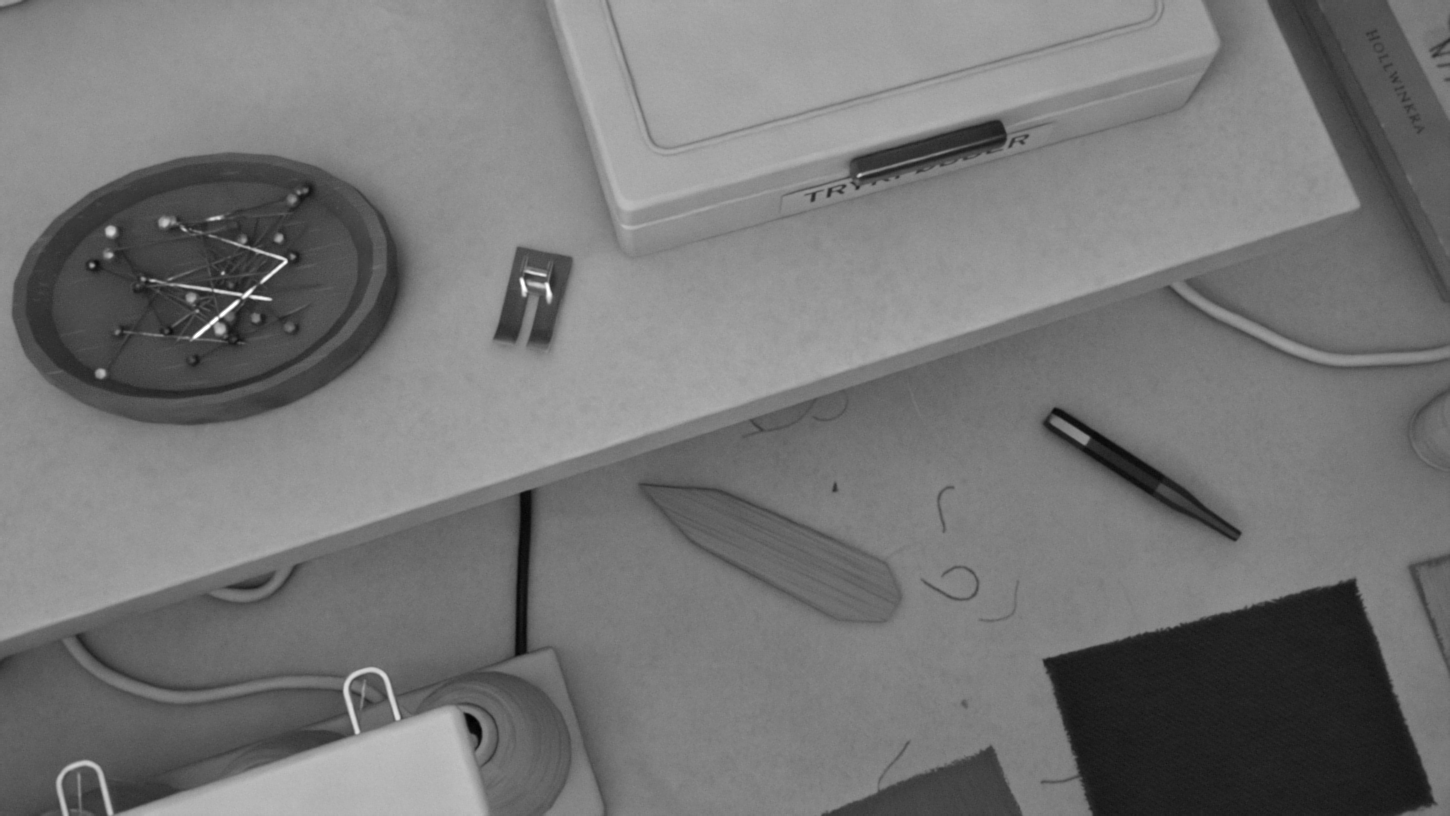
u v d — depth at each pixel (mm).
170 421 490
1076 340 792
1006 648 756
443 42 530
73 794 735
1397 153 795
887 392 785
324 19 532
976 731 747
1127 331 794
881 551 766
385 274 488
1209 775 742
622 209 477
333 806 421
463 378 504
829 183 500
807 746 745
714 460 776
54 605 485
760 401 507
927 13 491
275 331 490
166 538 491
